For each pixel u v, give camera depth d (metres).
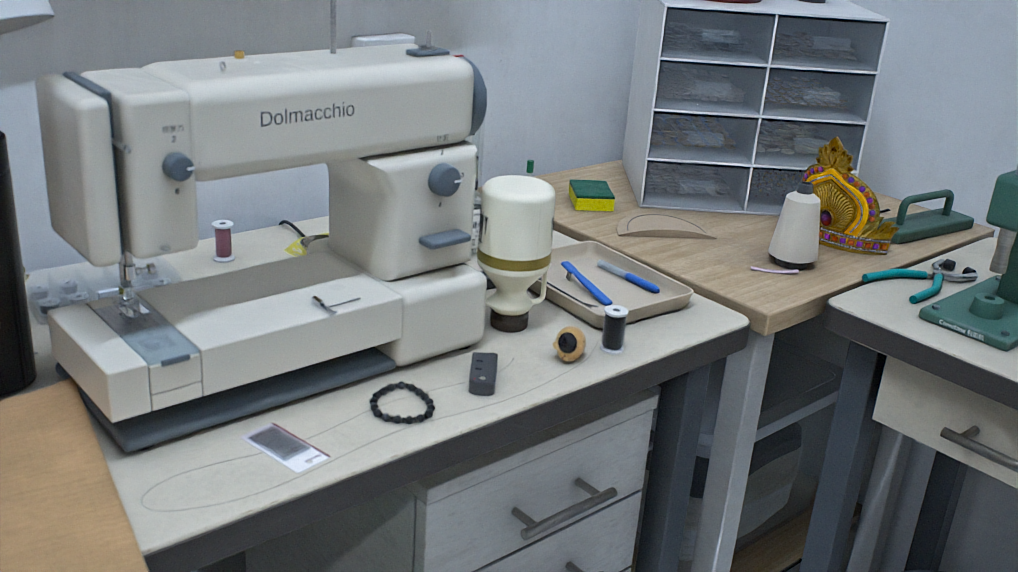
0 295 0.872
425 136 0.960
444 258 1.019
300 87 0.857
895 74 1.641
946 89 1.582
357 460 0.853
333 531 1.170
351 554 1.147
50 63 1.147
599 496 1.125
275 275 0.987
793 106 1.475
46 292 1.086
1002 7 1.494
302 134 0.871
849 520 1.355
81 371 0.841
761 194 1.619
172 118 0.793
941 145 1.607
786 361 1.712
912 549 1.659
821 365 1.707
